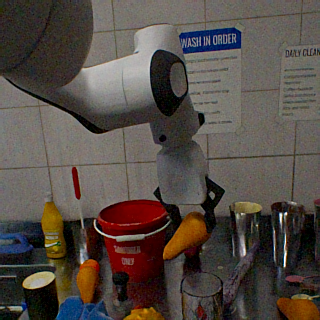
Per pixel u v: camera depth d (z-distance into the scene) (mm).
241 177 1096
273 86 1010
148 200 1079
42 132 1118
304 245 1103
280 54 985
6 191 1190
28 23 217
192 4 971
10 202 1200
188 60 1012
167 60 443
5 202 1202
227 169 1093
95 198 1165
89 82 468
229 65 1005
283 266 971
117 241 870
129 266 928
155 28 494
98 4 994
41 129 1116
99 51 1031
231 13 967
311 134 1038
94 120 488
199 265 1024
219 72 1012
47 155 1139
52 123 1107
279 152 1062
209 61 1006
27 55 235
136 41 518
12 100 1098
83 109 465
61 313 735
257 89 1017
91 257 1068
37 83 282
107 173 1136
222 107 1040
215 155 1084
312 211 1104
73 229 1054
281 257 965
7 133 1131
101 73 466
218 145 1074
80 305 761
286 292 857
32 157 1146
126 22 1001
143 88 437
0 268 1116
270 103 1025
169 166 596
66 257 1139
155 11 985
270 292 862
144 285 935
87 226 1138
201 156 585
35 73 258
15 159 1154
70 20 244
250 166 1083
